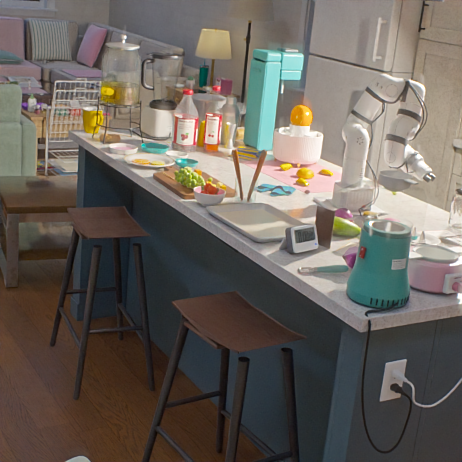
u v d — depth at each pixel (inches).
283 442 118.18
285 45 277.78
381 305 84.52
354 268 86.55
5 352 145.89
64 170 235.18
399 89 114.32
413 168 116.21
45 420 126.39
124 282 163.20
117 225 136.25
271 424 120.64
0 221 191.41
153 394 136.79
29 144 217.05
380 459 91.92
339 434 89.69
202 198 112.96
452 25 179.42
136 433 125.30
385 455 92.12
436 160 186.55
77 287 159.82
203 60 327.59
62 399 132.65
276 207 116.90
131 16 384.08
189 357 142.30
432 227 114.63
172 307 146.71
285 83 279.41
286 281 93.53
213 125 144.37
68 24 381.37
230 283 128.08
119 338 154.21
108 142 146.00
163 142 150.10
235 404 97.75
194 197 116.84
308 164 143.89
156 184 122.60
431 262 89.61
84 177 152.26
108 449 120.63
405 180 82.05
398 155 115.50
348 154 117.12
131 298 162.57
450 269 89.23
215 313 106.12
